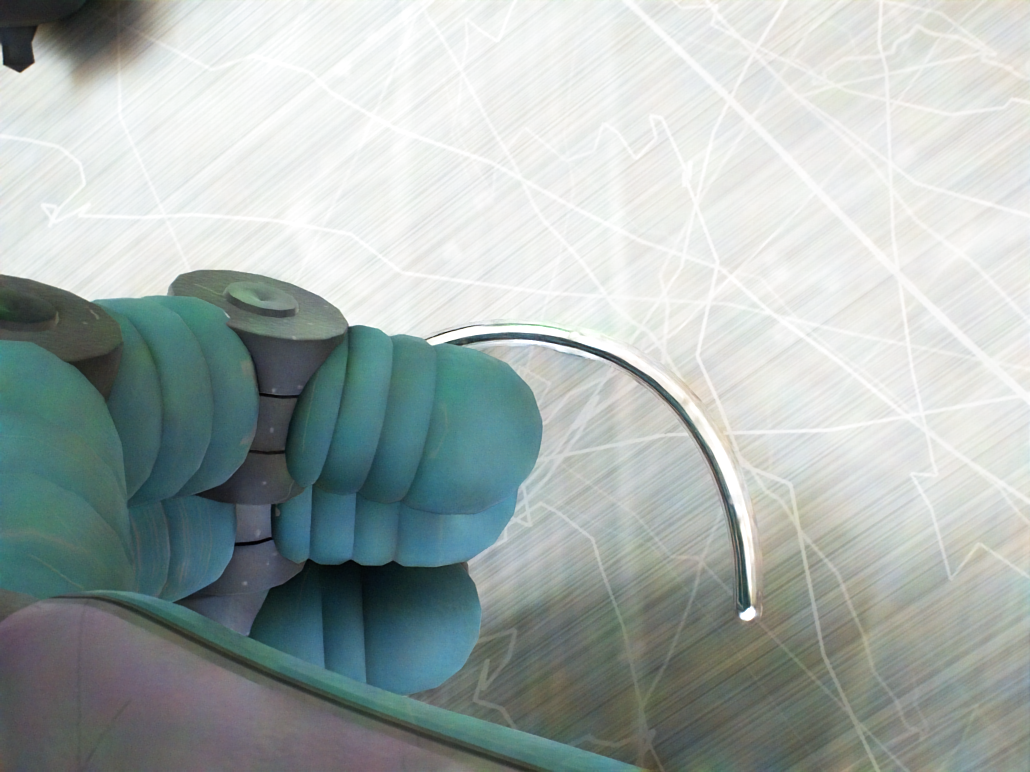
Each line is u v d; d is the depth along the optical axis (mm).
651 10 178
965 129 170
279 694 68
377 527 140
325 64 188
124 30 195
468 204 184
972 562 169
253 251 190
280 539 140
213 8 192
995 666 168
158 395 110
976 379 169
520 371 182
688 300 177
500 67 183
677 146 177
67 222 197
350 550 142
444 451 122
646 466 178
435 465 122
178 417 111
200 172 192
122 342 107
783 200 174
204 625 73
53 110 197
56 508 85
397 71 186
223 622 149
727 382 176
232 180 191
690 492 177
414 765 65
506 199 182
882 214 172
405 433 121
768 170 175
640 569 178
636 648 178
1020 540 168
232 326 117
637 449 178
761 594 173
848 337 172
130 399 108
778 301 174
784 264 174
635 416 178
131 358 109
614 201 179
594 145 180
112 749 65
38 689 66
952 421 170
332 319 123
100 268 195
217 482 118
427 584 153
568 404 180
